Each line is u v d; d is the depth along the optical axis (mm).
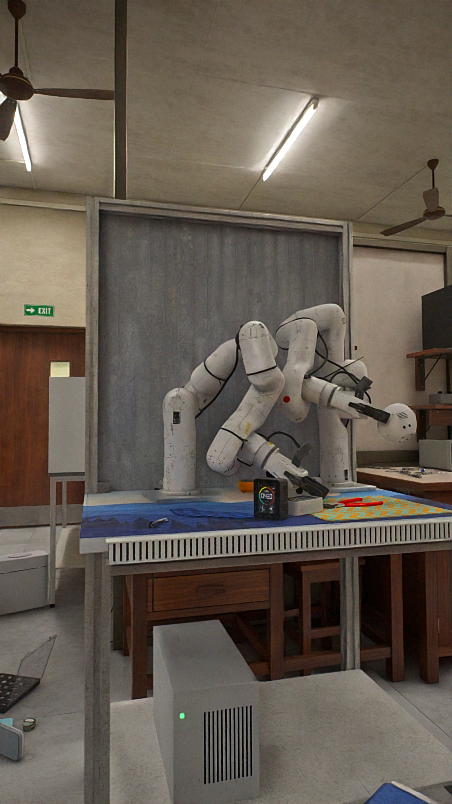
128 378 1711
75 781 1585
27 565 3045
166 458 1506
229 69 3604
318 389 1535
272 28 3231
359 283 2940
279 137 4468
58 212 5471
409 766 1294
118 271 1717
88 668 1000
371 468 2836
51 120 4198
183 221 1776
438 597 2190
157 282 1748
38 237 5409
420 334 3026
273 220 1830
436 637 2176
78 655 2445
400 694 2079
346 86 3794
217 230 1809
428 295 2933
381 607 2578
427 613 2170
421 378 2980
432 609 2177
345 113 4126
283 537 1068
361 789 1214
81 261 5509
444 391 3051
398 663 2182
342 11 3100
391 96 3913
